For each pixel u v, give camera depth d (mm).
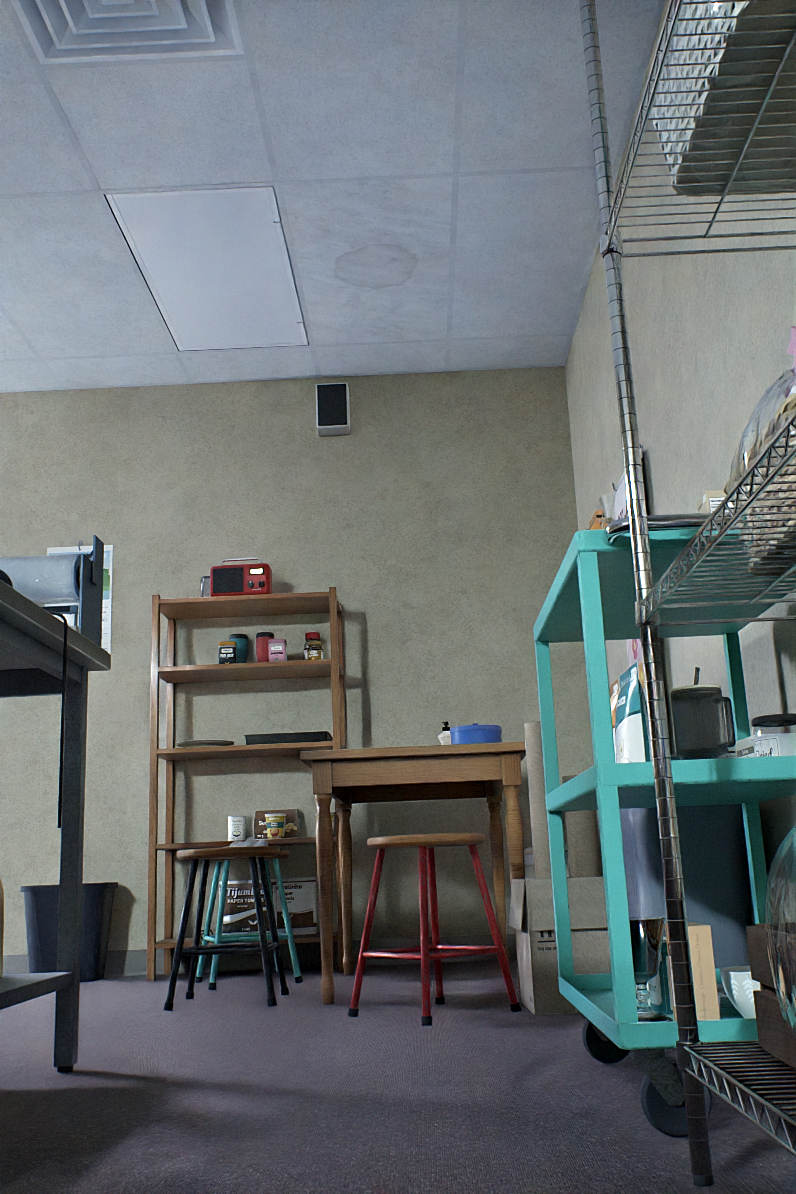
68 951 2376
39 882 4738
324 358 5094
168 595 5036
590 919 2931
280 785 4817
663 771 1446
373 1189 1373
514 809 3436
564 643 4944
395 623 4982
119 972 4638
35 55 3155
